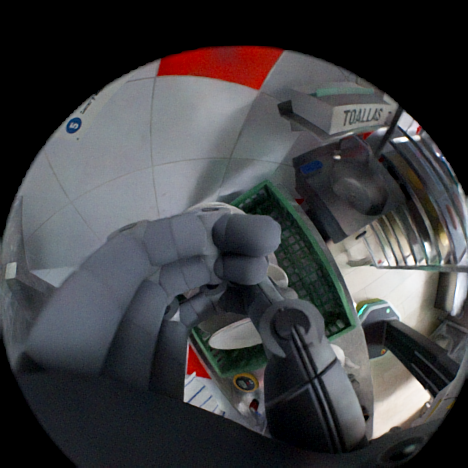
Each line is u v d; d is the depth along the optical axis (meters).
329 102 0.064
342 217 0.364
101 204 0.188
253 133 0.215
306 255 0.406
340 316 0.391
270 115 0.164
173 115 0.107
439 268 0.202
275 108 0.143
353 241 1.010
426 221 0.208
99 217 0.211
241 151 0.266
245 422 0.527
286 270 0.434
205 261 0.058
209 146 0.218
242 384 0.545
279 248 0.448
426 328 0.664
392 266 0.624
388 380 0.896
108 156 0.108
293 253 0.420
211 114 0.135
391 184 0.245
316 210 0.488
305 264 0.425
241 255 0.055
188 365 0.499
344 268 1.078
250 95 0.103
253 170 0.358
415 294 0.753
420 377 0.246
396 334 0.594
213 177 0.325
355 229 0.353
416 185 0.186
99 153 0.088
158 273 0.051
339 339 0.404
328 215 0.414
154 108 0.074
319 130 0.141
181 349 0.054
